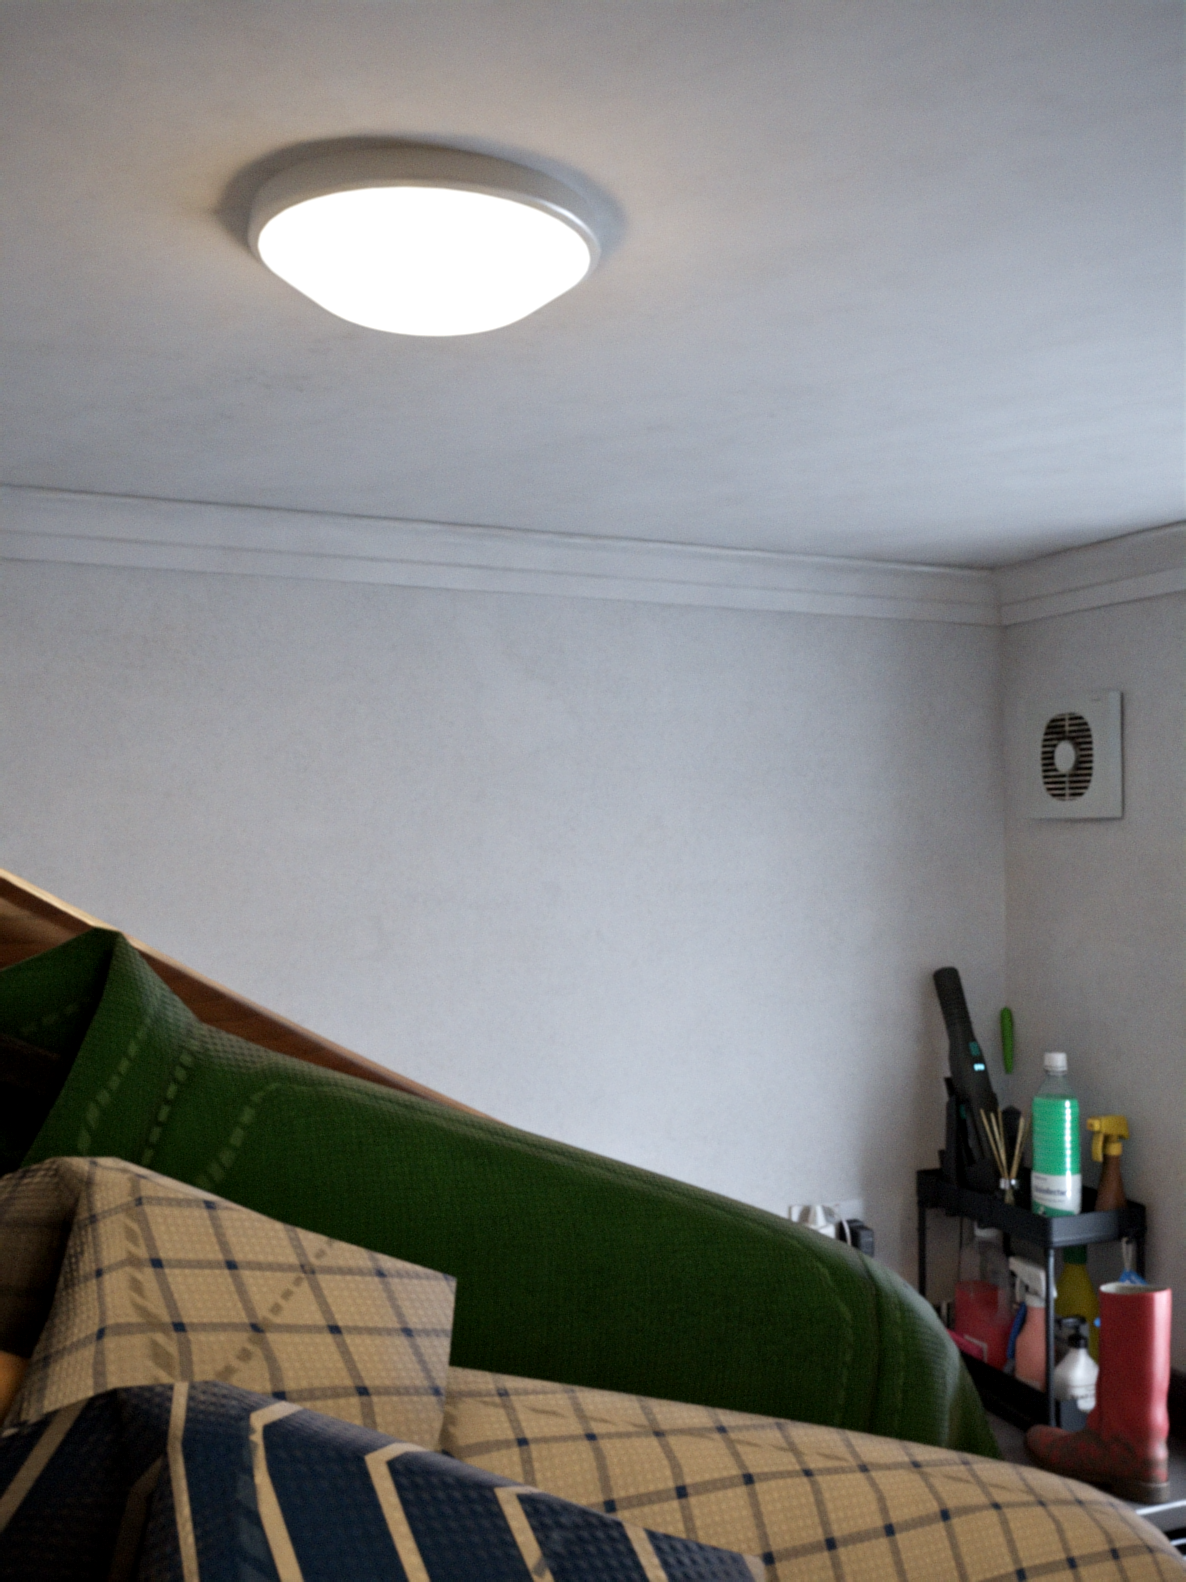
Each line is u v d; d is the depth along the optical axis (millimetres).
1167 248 1219
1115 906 2507
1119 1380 2135
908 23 883
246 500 2146
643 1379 226
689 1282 229
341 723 2307
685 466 1942
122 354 1495
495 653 2407
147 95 971
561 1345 219
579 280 1224
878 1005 2664
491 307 1179
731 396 1633
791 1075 2593
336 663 2307
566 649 2454
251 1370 145
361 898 2311
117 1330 141
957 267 1261
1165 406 1666
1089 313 1371
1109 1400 2152
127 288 1314
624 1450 165
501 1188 219
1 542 2110
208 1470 85
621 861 2481
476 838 2385
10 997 210
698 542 2445
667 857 2513
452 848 2370
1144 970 2443
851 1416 240
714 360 1509
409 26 887
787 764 2607
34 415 1713
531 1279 218
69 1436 88
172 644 2213
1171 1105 2384
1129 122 1004
